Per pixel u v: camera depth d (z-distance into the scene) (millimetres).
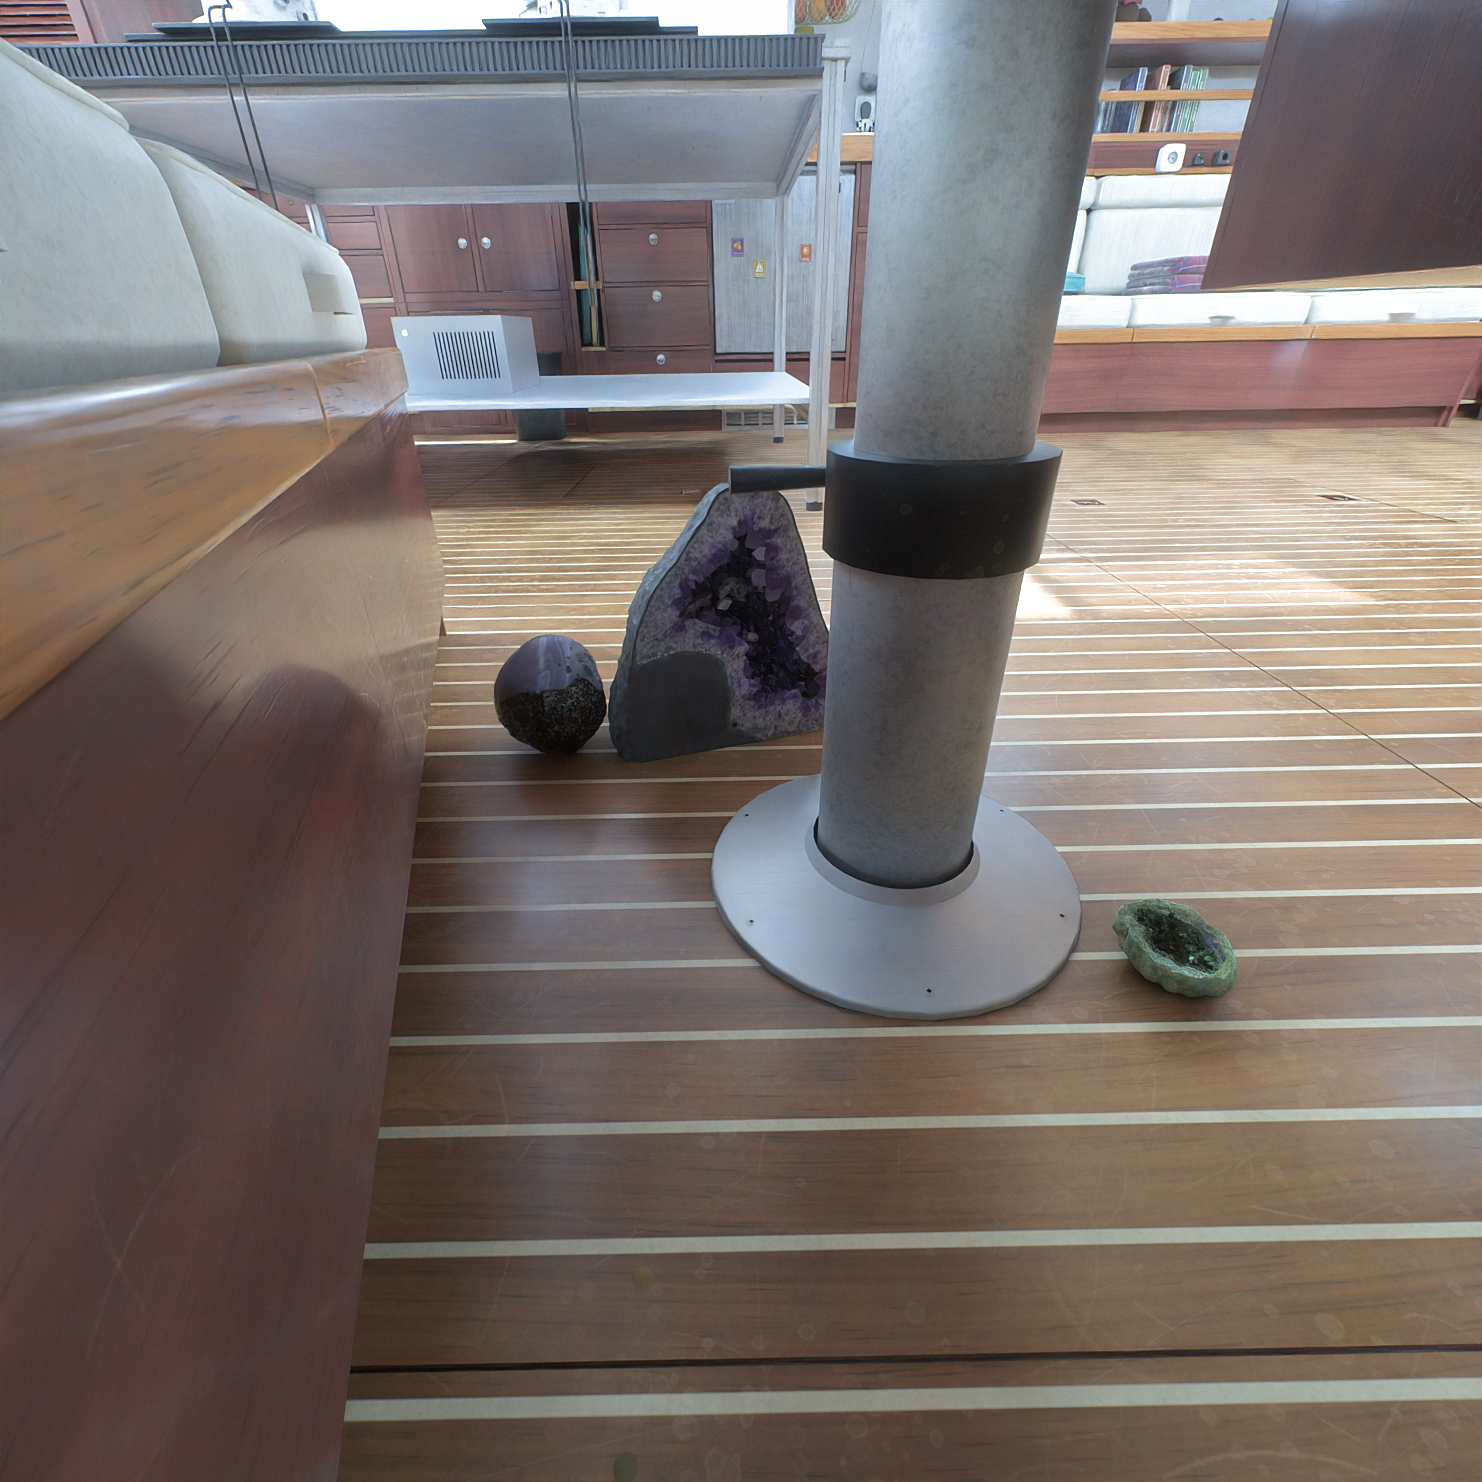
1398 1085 379
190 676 197
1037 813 596
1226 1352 285
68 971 131
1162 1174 342
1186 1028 412
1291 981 440
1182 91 2651
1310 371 2575
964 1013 420
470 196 2205
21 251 191
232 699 221
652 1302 300
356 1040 280
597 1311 297
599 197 2212
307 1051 231
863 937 454
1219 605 1029
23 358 187
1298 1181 338
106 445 160
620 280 2627
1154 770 651
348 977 284
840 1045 406
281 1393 179
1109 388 2596
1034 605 1041
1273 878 522
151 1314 137
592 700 645
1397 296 2480
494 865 548
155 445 183
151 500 176
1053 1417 266
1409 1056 394
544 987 445
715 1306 298
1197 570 1176
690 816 600
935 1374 278
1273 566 1189
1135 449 2326
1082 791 623
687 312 2681
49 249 202
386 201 2207
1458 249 281
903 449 348
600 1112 373
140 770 165
